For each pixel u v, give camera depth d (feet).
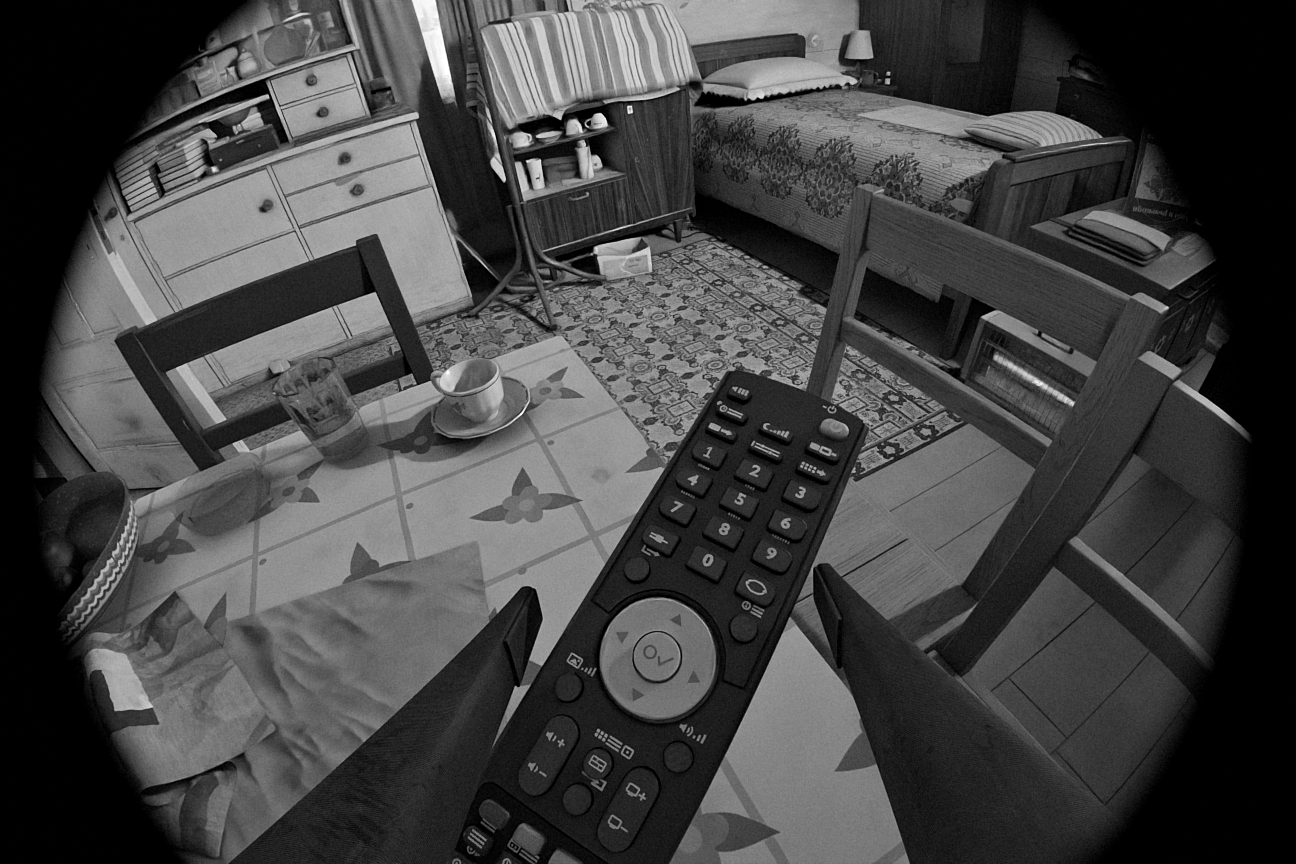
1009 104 9.865
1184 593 3.455
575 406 1.861
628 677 0.430
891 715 0.296
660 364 6.358
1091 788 2.700
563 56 6.554
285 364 7.204
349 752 1.065
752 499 0.478
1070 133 5.106
